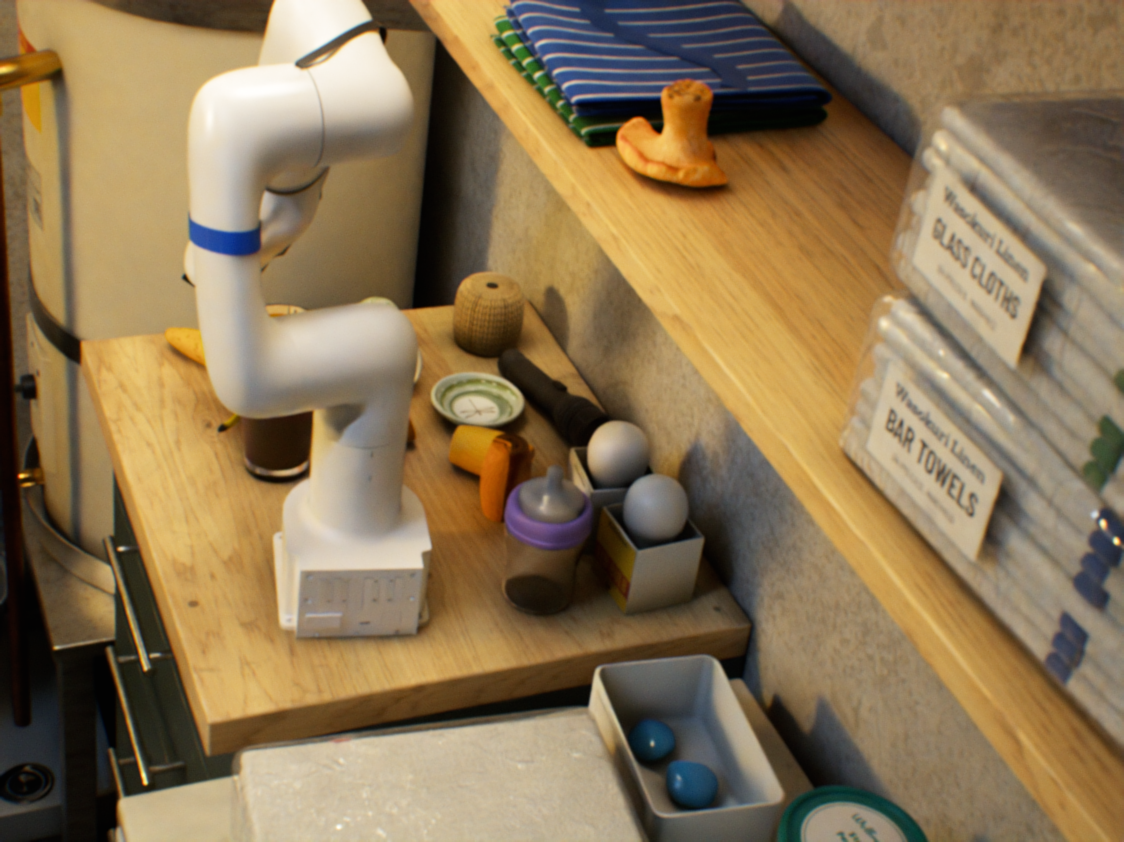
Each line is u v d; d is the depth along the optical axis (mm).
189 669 1533
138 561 1921
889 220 1255
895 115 1363
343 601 1561
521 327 1983
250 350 1413
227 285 1391
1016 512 887
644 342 1818
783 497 1591
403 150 2104
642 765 1525
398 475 1561
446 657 1578
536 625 1627
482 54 1398
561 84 1296
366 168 2055
